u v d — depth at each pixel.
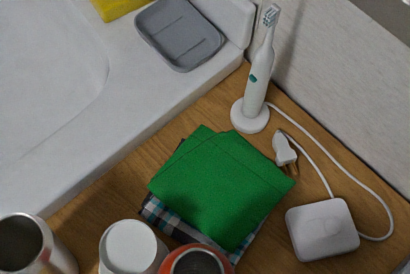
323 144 0.732
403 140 0.637
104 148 0.681
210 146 0.712
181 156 0.709
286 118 0.748
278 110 0.749
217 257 0.458
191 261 0.563
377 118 0.649
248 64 0.785
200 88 0.732
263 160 0.709
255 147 0.728
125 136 0.688
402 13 0.154
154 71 0.731
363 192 0.703
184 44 0.746
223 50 0.747
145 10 0.749
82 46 0.847
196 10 0.749
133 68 0.732
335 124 0.731
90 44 0.811
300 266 0.660
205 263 0.563
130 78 0.725
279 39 0.703
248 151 0.715
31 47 0.922
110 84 0.722
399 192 0.716
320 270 0.659
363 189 0.705
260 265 0.660
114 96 0.713
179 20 0.763
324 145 0.731
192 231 0.664
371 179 0.711
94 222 0.680
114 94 0.714
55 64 0.905
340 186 0.706
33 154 0.676
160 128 0.732
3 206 0.646
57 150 0.678
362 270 0.660
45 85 0.893
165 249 0.645
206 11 0.751
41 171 0.666
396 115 0.617
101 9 0.737
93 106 0.707
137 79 0.725
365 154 0.721
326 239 0.657
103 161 0.676
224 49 0.748
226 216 0.667
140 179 0.706
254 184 0.687
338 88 0.671
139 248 0.566
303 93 0.743
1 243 0.556
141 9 0.775
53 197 0.652
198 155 0.704
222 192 0.682
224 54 0.744
